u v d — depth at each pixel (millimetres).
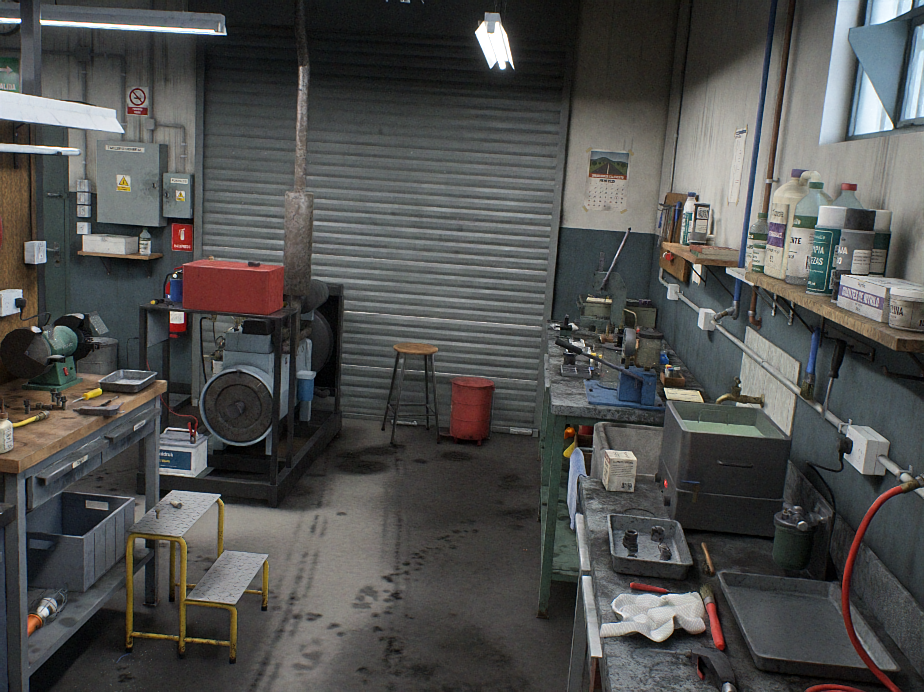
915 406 1837
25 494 2585
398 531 4436
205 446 4757
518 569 4097
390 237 6163
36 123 2967
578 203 6047
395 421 5835
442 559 4148
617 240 6066
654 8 5786
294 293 4834
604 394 3644
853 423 2170
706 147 4409
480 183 6046
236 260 6281
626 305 5604
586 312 5626
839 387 2286
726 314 3305
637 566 2028
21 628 2574
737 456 2258
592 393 3647
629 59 5855
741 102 3706
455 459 5624
